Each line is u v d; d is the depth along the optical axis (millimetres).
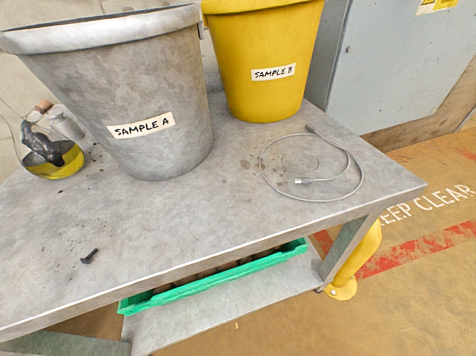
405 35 606
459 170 1177
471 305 726
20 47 206
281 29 345
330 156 378
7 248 311
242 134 473
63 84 239
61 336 420
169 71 262
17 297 254
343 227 474
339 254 527
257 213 302
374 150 376
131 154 325
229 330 747
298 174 353
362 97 719
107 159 462
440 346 660
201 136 374
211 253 264
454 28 640
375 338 688
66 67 221
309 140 424
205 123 376
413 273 817
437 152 1304
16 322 234
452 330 684
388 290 783
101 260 276
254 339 720
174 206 332
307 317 748
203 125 370
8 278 274
